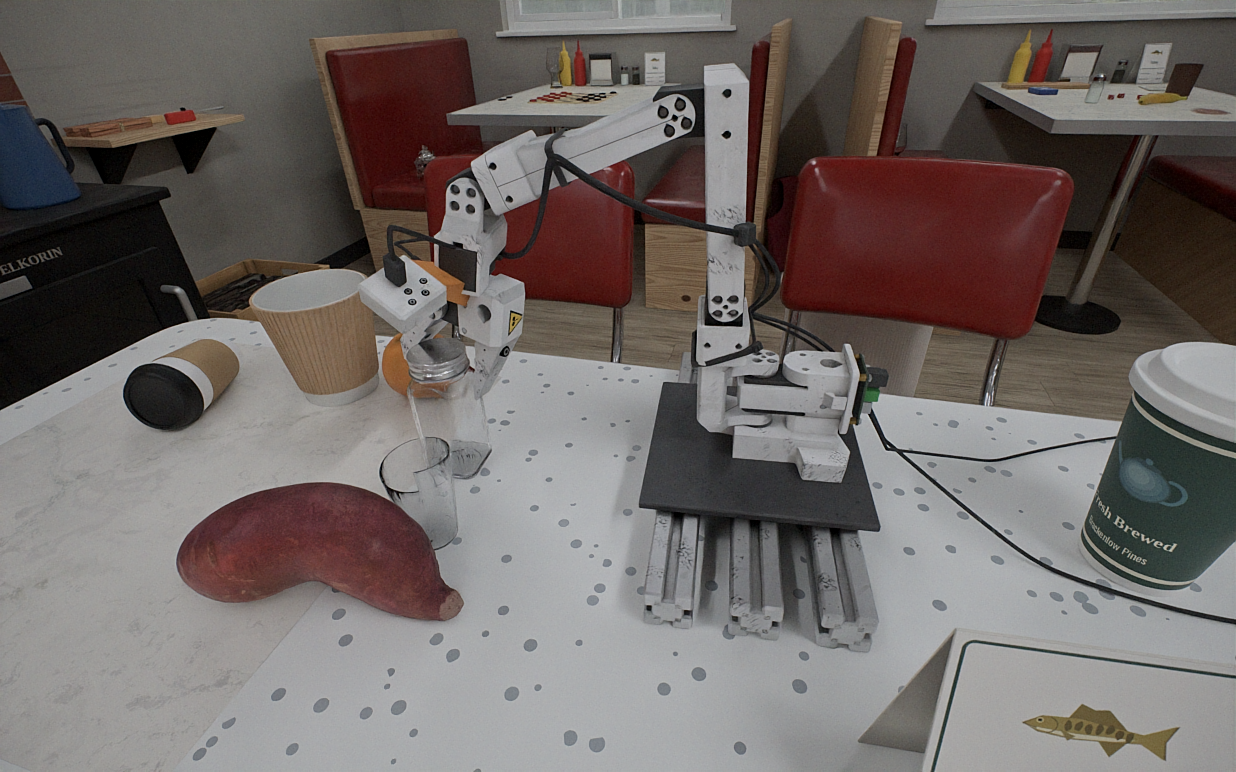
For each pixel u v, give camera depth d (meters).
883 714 0.267
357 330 0.554
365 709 0.326
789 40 2.700
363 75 2.454
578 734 0.311
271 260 2.394
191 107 2.178
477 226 0.363
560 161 0.329
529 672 0.341
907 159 0.948
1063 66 2.472
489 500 0.464
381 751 0.307
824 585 0.350
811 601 0.374
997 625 0.358
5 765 0.307
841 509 0.394
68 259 1.195
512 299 0.402
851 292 1.022
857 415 0.413
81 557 0.426
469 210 0.364
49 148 1.218
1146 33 2.456
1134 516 0.354
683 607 0.350
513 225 1.088
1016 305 0.932
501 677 0.339
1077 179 2.787
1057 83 2.411
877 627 0.359
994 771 0.210
